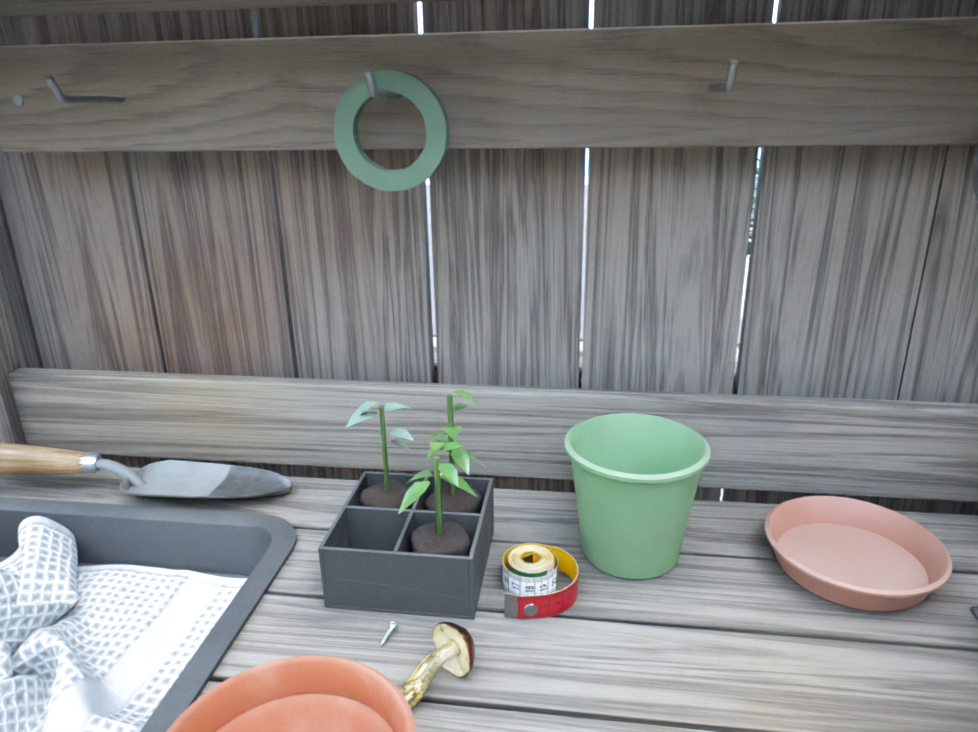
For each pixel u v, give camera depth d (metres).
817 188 0.633
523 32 0.568
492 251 0.696
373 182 0.585
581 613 0.522
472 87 0.587
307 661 0.347
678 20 0.604
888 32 0.533
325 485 0.699
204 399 0.724
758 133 0.570
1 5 0.522
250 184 0.704
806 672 0.466
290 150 0.686
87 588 0.608
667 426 0.593
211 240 0.730
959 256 0.638
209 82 0.615
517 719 0.435
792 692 0.451
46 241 0.759
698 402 0.652
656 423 0.598
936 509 0.724
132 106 0.632
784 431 0.650
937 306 0.655
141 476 0.705
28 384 0.747
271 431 0.726
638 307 0.695
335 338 0.748
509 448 0.695
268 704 0.347
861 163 0.621
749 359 0.695
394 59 0.588
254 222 0.717
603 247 0.679
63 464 0.681
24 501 0.673
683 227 0.663
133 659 0.535
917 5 0.575
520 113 0.589
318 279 0.728
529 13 0.619
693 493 0.541
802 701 0.444
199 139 0.634
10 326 0.749
